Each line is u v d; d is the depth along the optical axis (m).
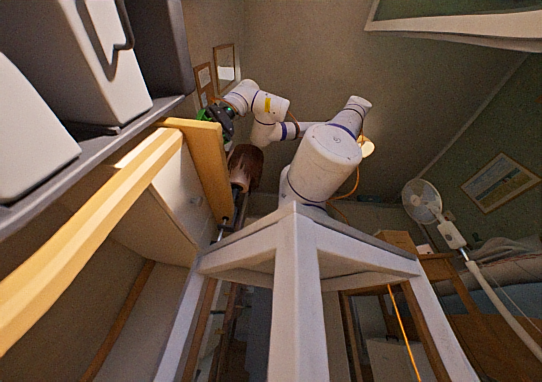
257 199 3.621
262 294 1.257
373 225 2.818
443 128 2.370
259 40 1.755
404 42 1.671
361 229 2.734
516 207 1.545
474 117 2.173
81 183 0.247
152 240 0.431
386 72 1.900
